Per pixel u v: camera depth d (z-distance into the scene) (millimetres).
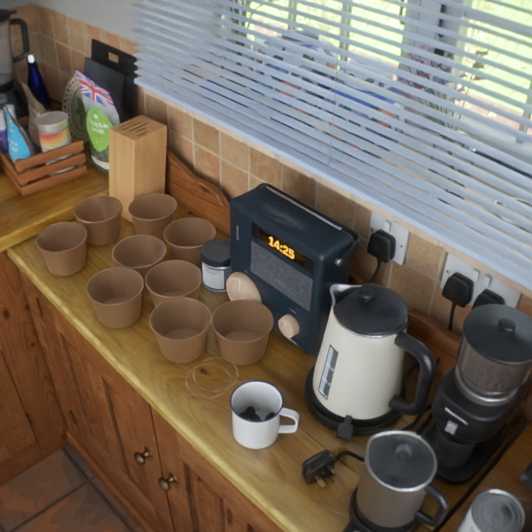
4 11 1622
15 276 1492
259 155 1320
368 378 965
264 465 978
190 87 1341
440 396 892
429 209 1020
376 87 988
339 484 953
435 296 1122
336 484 953
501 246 947
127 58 1530
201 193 1468
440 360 1116
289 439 1020
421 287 1138
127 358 1150
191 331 1204
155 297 1199
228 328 1198
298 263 1059
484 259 957
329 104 1083
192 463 1140
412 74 931
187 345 1110
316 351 1158
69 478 1832
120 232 1465
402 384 1094
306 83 1100
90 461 1815
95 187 1550
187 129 1478
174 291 1295
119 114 1611
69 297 1278
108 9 1519
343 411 1013
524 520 749
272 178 1322
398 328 927
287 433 1030
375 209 1117
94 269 1353
